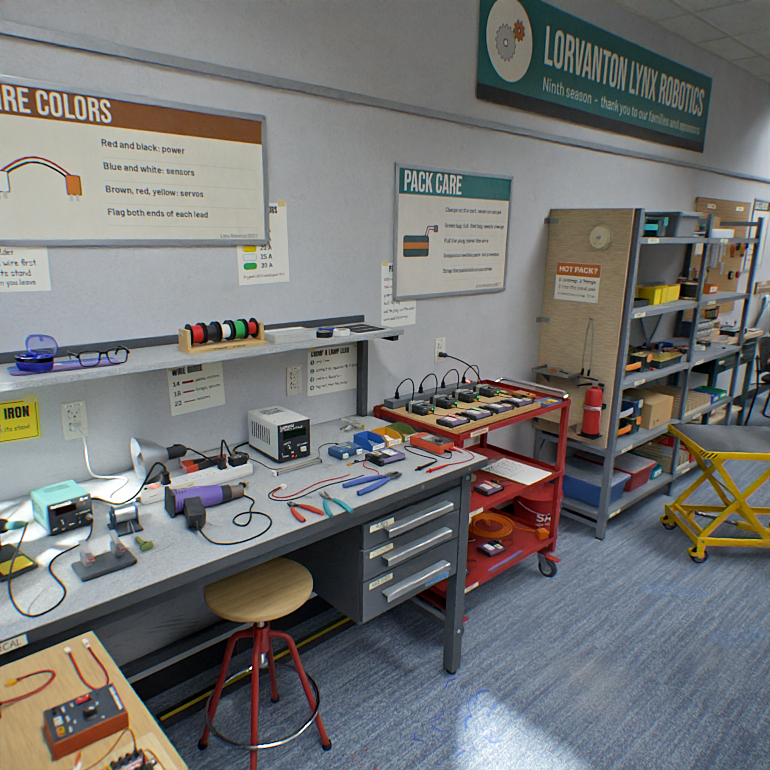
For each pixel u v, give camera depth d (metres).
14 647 1.196
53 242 1.715
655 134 3.931
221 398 2.185
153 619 2.179
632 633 2.651
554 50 3.059
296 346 2.055
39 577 1.389
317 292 2.379
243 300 2.168
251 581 1.891
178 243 1.957
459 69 2.655
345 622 2.667
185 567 1.441
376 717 2.169
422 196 2.648
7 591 1.334
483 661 2.461
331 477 1.973
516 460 3.107
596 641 2.594
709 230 3.600
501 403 2.681
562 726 2.146
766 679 2.393
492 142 2.895
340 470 2.031
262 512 1.724
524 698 2.271
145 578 1.393
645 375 3.463
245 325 1.987
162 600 1.455
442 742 2.069
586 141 3.396
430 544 2.057
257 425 2.143
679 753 2.045
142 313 1.934
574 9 3.116
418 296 2.749
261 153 2.095
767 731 2.142
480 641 2.580
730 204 4.973
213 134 1.968
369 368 2.648
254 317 2.212
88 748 0.965
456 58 2.630
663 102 3.919
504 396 2.888
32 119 1.627
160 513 1.706
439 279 2.827
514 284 3.238
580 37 3.184
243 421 2.268
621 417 3.470
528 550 2.926
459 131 2.731
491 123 2.837
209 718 1.919
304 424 2.105
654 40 3.705
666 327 4.663
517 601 2.862
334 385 2.531
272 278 2.228
